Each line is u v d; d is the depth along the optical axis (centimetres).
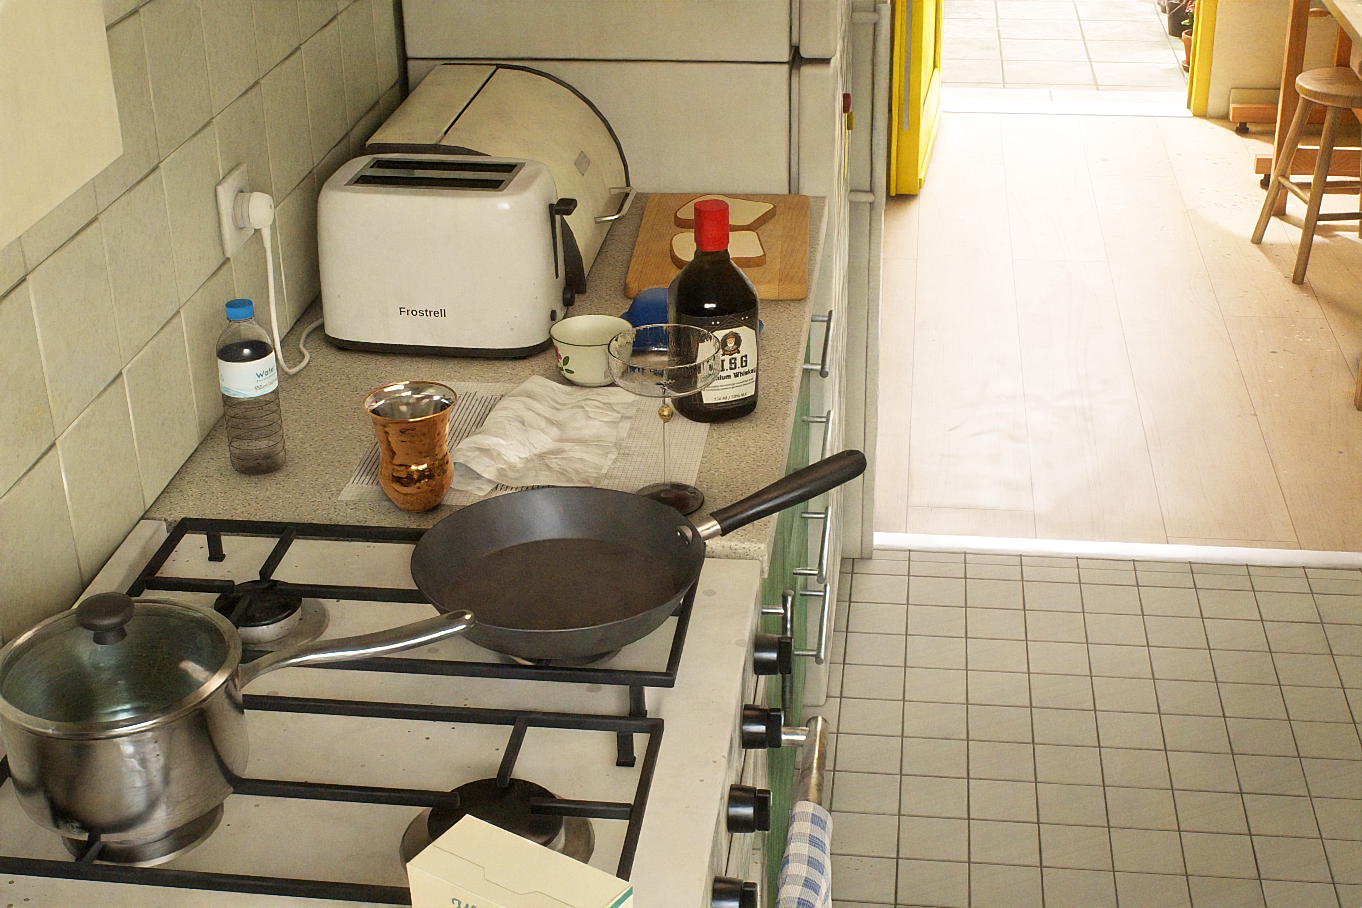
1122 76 651.6
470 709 146.7
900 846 279.2
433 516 182.5
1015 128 598.9
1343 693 312.0
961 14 735.8
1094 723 306.2
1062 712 309.2
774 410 202.2
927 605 340.6
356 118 247.2
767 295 230.0
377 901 127.7
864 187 324.3
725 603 168.2
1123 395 418.3
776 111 262.6
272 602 164.8
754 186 267.8
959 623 334.6
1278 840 278.0
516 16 261.5
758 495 164.9
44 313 160.4
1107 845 278.2
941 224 520.1
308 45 226.6
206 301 197.4
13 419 155.6
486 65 260.4
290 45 220.1
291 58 220.7
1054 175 556.2
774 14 256.7
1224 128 595.2
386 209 209.8
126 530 179.3
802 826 159.9
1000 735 303.9
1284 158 487.6
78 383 167.6
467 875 107.5
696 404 198.0
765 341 218.9
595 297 232.3
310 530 174.1
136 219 178.7
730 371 196.8
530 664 159.6
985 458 392.2
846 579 349.3
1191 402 414.3
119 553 172.4
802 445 264.6
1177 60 670.2
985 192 543.6
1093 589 344.0
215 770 134.7
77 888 134.6
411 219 209.6
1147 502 373.4
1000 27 715.9
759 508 164.1
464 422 201.1
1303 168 515.7
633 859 131.1
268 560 168.4
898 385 425.6
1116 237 508.3
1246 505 371.3
